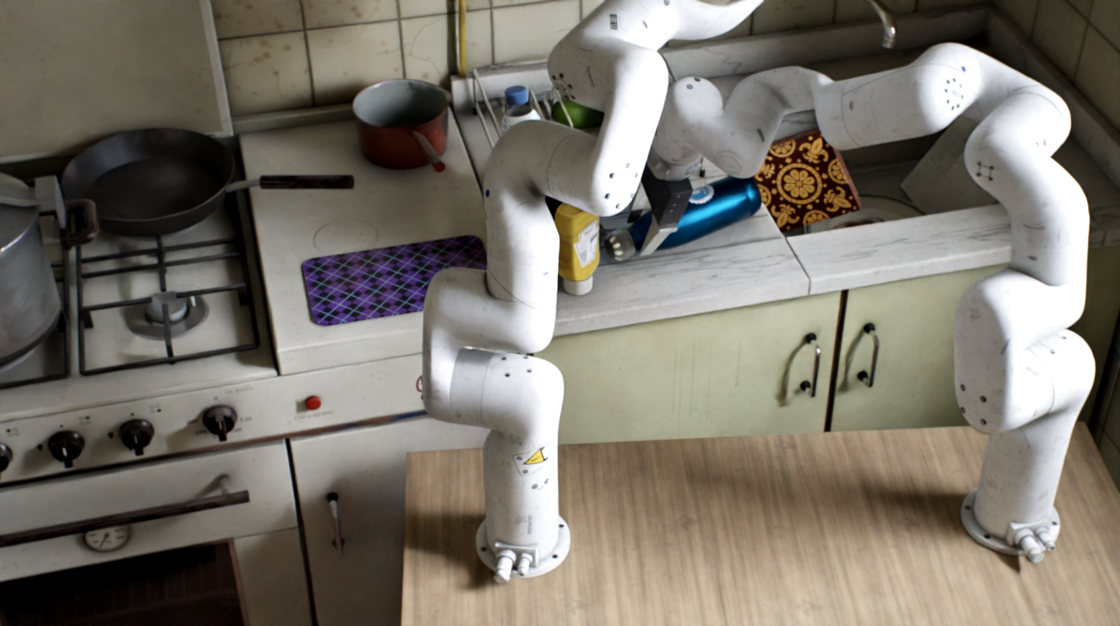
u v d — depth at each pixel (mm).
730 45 2754
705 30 1940
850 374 2521
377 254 2364
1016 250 1931
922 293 2450
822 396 2536
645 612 2071
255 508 2362
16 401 2175
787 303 2394
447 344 1943
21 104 2491
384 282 2312
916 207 2741
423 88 2596
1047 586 2107
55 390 2192
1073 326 2576
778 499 2226
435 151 2545
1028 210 1872
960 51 1957
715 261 2378
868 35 2814
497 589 2101
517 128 1897
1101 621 2064
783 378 2490
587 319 2283
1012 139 1849
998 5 2845
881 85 1936
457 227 2421
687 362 2418
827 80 2023
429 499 2228
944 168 2744
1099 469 2273
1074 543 2165
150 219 2359
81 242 2154
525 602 2084
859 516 2201
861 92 1952
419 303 2274
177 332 2281
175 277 2384
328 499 2376
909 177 2806
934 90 1899
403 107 2626
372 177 2524
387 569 2511
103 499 2280
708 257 2386
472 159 2592
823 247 2404
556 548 2143
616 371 2394
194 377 2211
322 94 2644
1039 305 1908
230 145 2633
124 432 2203
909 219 2458
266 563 2437
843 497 2229
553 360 2349
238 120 2614
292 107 2645
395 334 2232
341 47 2600
